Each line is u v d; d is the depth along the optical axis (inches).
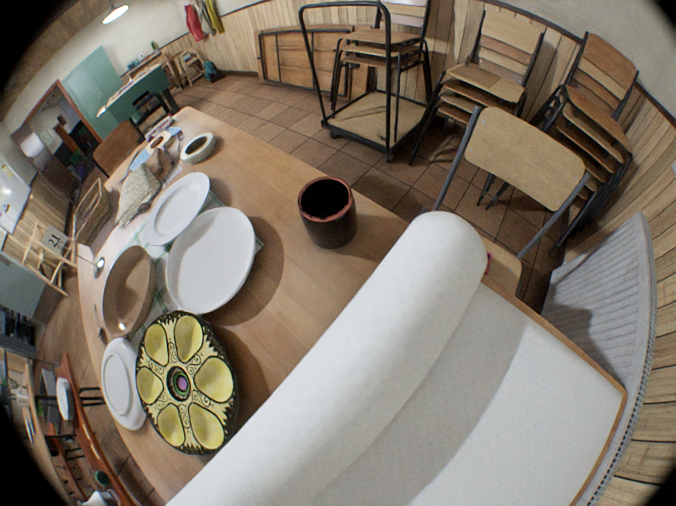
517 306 11.15
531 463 6.39
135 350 10.18
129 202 16.15
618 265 16.45
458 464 7.41
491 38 29.02
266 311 11.90
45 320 32.32
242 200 15.72
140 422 7.55
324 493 7.04
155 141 20.71
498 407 8.66
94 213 14.40
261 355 10.77
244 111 77.16
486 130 18.02
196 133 21.82
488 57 33.13
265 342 11.10
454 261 8.67
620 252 16.83
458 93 36.00
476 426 8.36
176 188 16.27
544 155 15.62
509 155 18.12
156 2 47.25
